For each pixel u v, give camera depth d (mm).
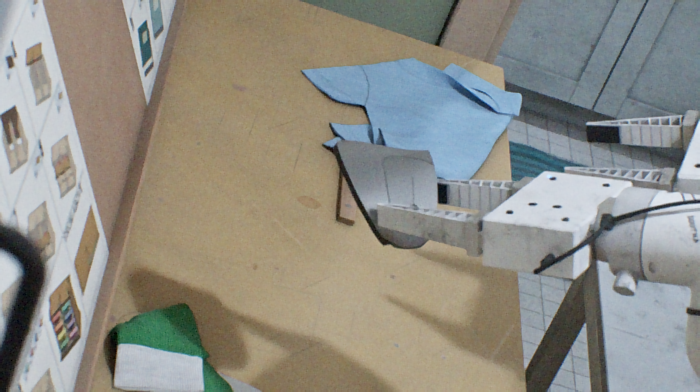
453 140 2185
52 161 1431
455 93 2303
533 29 3925
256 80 2166
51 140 1434
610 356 1869
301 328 1795
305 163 2051
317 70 2233
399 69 2299
